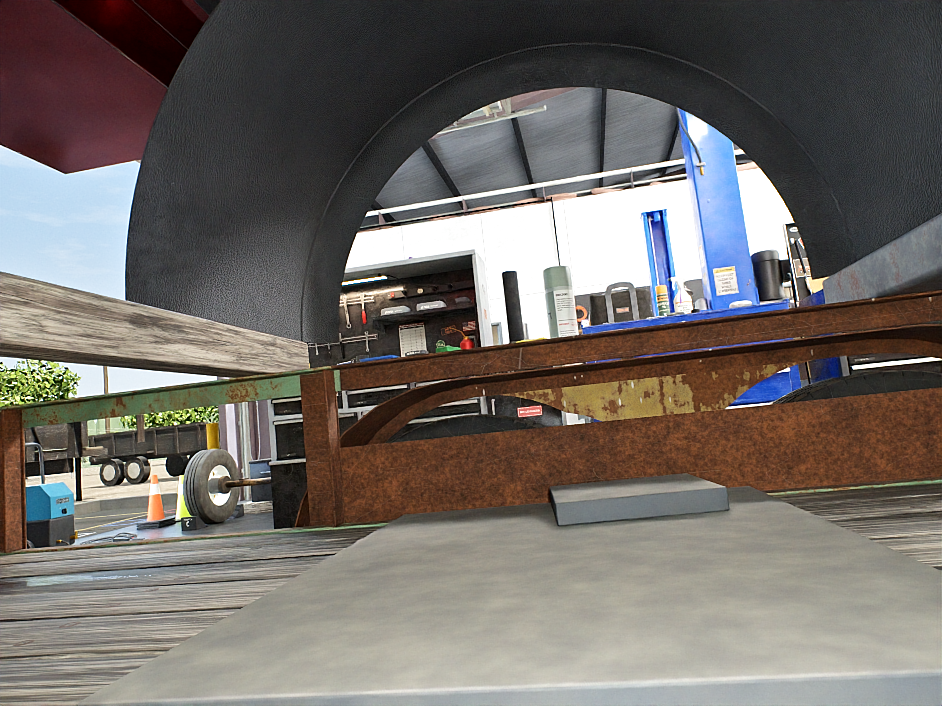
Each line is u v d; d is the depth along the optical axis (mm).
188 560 1125
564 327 1395
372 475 1355
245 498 8256
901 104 1032
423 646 442
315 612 558
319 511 1368
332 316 1637
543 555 691
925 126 999
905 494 1041
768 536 670
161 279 1058
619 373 1507
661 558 623
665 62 1481
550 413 3380
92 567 1159
